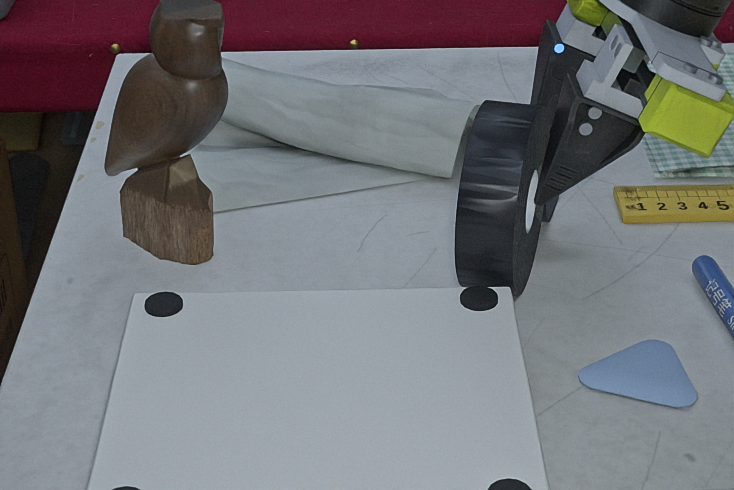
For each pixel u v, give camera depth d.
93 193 0.725
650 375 0.574
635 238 0.680
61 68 0.906
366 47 0.902
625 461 0.535
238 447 0.508
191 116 0.621
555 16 0.923
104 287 0.647
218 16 0.599
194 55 0.603
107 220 0.700
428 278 0.650
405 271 0.656
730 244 0.674
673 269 0.655
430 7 0.939
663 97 0.540
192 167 0.644
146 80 0.622
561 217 0.698
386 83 0.841
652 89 0.553
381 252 0.671
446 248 0.673
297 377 0.545
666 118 0.541
